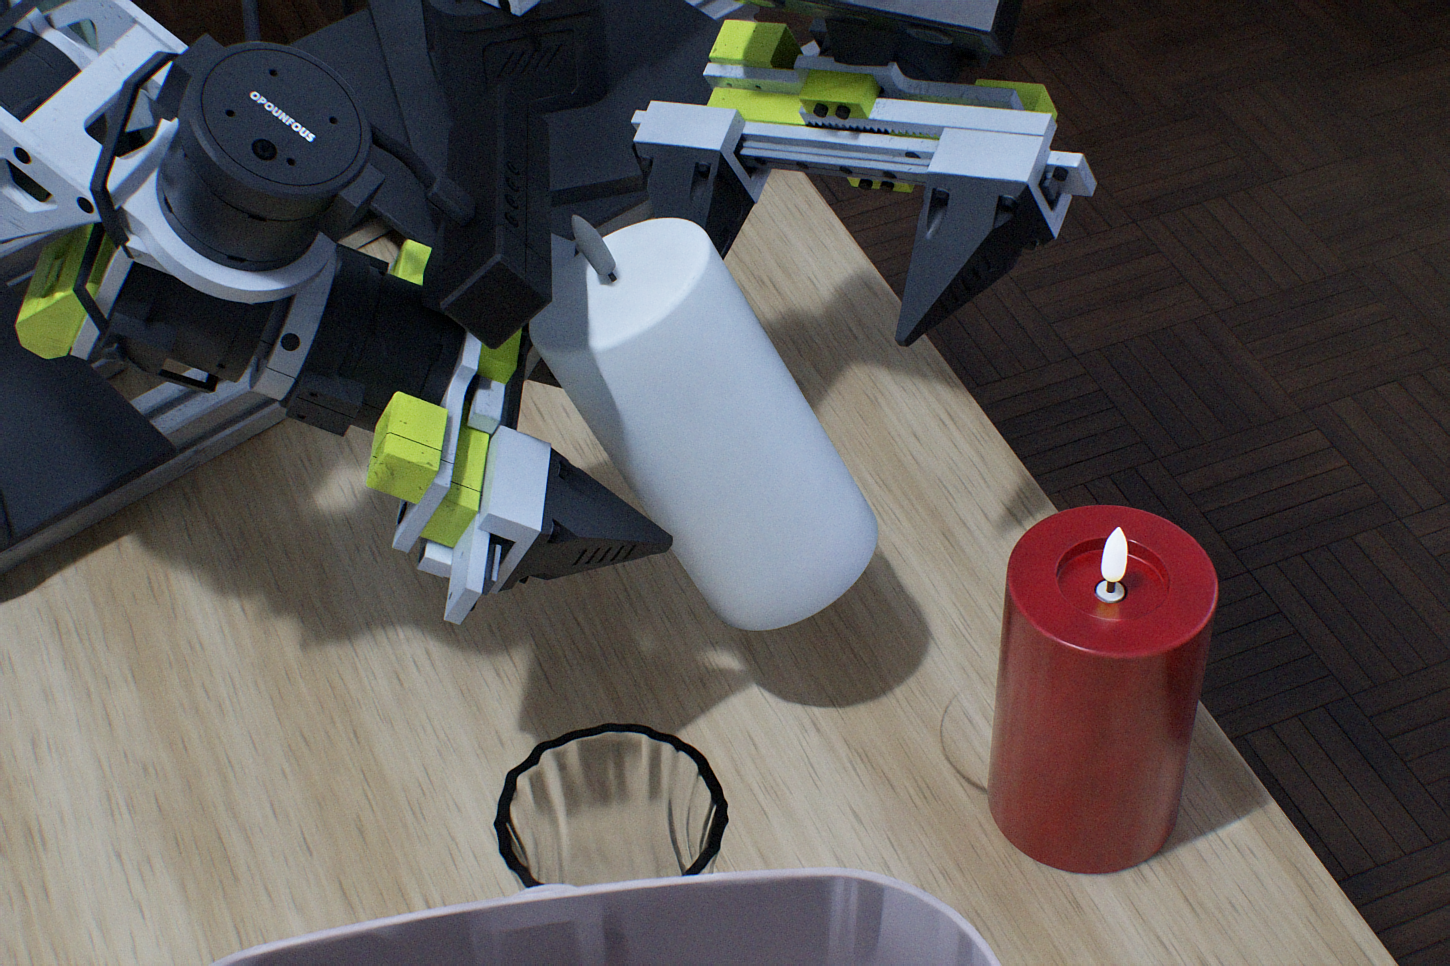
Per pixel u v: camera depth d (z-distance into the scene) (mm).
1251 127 2486
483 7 1149
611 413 860
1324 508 2090
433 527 845
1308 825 1846
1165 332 2259
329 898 916
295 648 1007
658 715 977
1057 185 917
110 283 814
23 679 998
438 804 947
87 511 1053
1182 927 898
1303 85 2538
